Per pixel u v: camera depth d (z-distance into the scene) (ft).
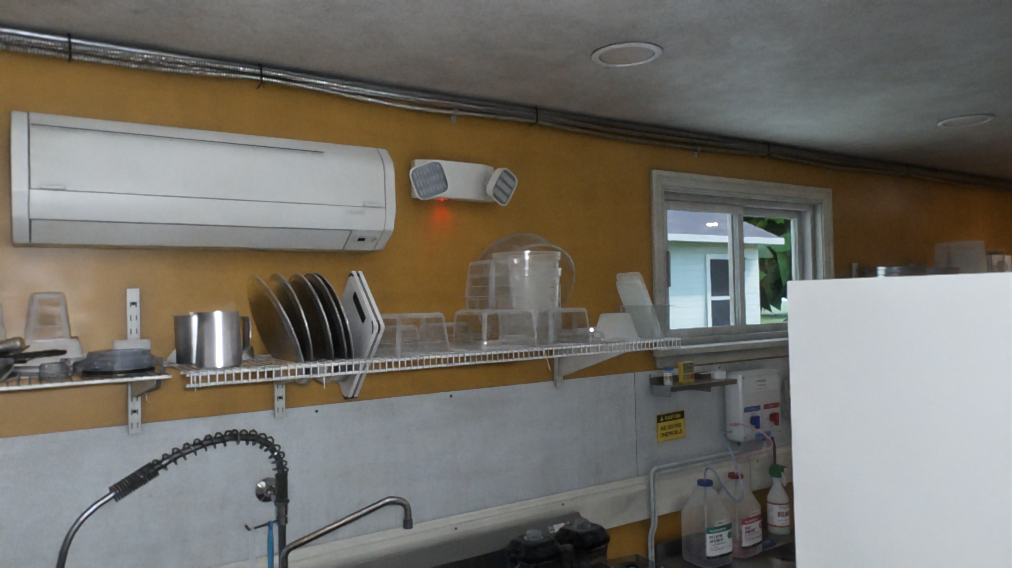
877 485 4.170
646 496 8.639
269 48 5.876
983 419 3.706
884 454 4.134
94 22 5.267
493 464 7.530
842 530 4.352
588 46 6.001
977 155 11.389
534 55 6.191
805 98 7.780
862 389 4.239
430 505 7.114
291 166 5.802
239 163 5.580
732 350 9.453
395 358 5.704
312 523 6.463
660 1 5.120
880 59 6.531
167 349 5.863
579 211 8.283
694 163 9.368
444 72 6.594
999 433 3.646
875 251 11.646
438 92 7.223
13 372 4.374
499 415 7.589
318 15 5.225
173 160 5.321
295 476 6.392
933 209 12.699
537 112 7.815
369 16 5.264
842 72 6.889
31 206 4.843
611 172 8.571
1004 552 3.633
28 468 5.319
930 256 12.594
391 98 6.977
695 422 9.218
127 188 5.141
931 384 3.916
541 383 7.901
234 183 5.548
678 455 9.032
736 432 9.358
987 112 8.611
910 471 4.014
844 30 5.782
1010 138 10.151
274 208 5.714
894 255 11.956
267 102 6.365
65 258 5.494
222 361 4.906
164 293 5.863
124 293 5.705
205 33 5.523
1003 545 3.637
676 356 9.028
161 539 5.789
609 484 8.363
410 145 7.122
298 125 6.511
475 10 5.200
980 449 3.719
